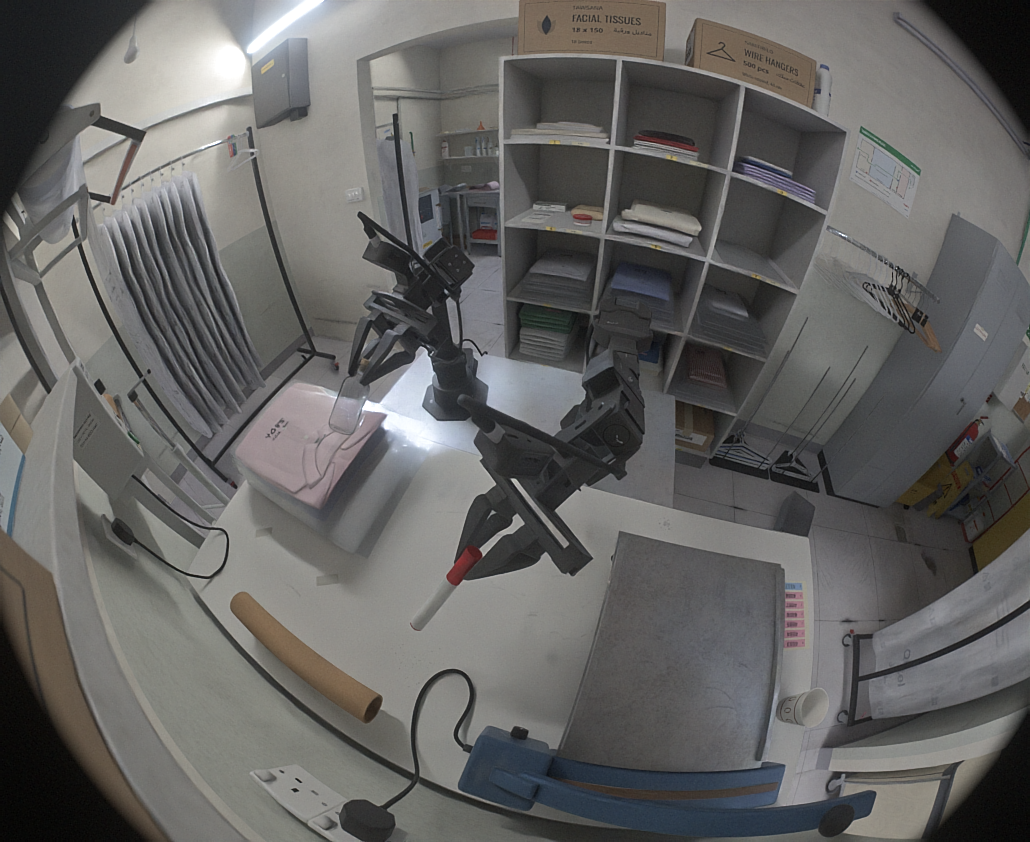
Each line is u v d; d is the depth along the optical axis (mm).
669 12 512
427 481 658
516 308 1521
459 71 2486
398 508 611
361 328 385
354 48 797
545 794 211
